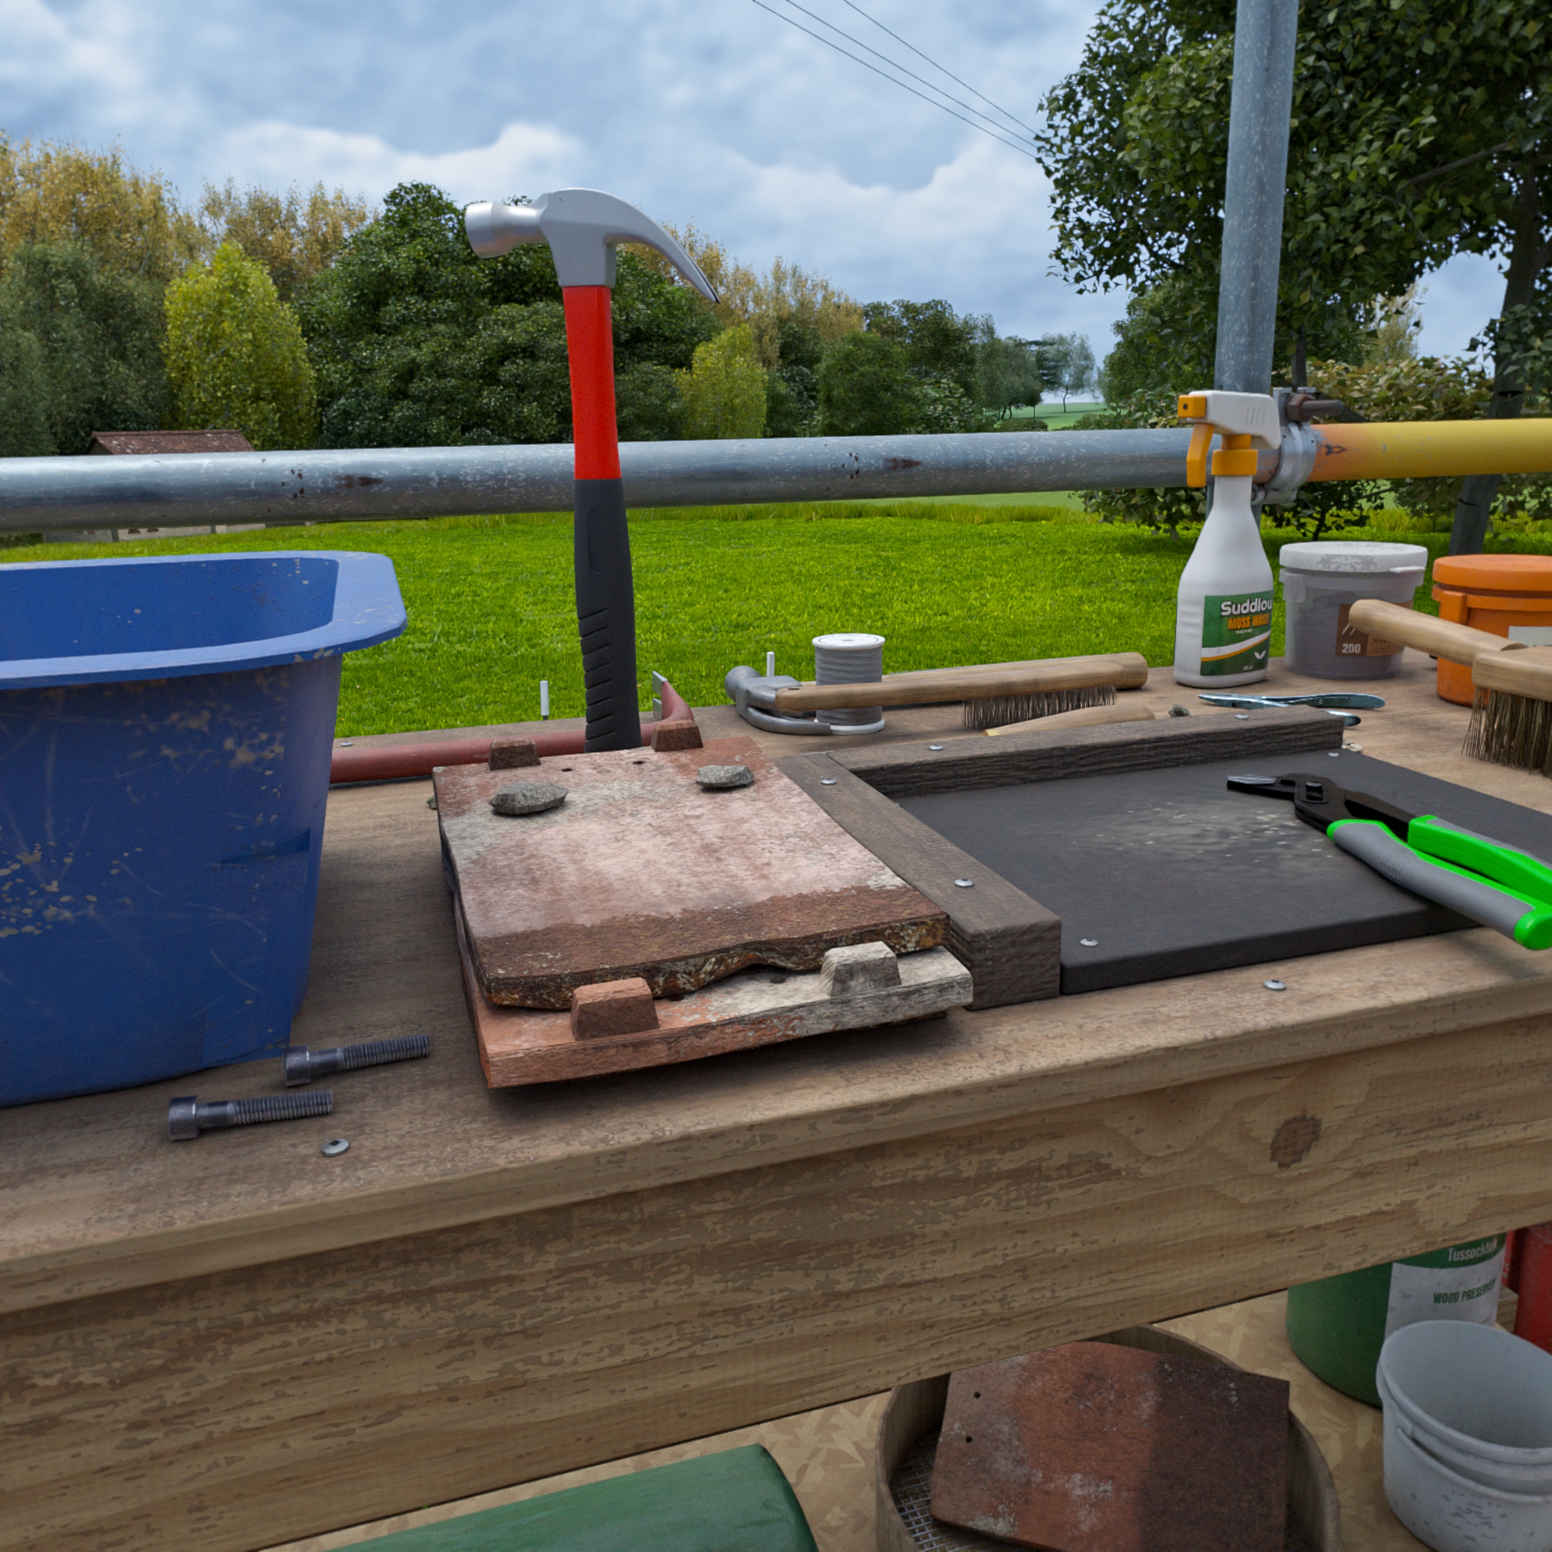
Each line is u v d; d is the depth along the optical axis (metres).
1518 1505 0.946
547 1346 0.422
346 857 0.664
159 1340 0.382
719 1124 0.405
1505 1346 1.047
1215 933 0.511
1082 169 28.642
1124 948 0.498
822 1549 1.004
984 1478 1.024
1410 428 1.149
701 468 0.958
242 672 0.387
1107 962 0.490
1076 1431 1.034
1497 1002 0.494
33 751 0.374
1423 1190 0.529
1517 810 0.657
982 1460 1.034
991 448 1.027
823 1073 0.435
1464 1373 1.067
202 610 0.651
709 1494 0.976
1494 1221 0.547
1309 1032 0.469
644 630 23.362
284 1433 0.401
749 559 37.685
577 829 0.573
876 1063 0.441
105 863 0.394
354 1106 0.420
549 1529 0.950
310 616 0.651
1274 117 1.089
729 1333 0.443
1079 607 25.592
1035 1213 0.471
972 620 23.917
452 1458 0.422
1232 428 0.980
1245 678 1.027
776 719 0.905
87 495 0.841
